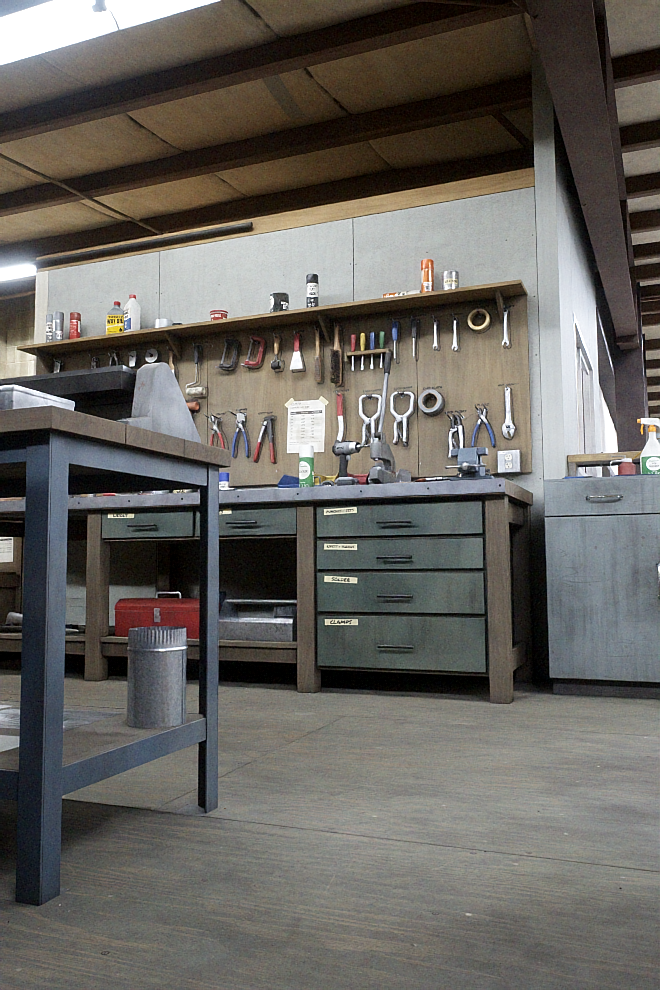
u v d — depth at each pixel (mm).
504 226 4105
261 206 6445
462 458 3252
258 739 2594
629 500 3346
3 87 4500
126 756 1569
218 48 4210
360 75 4553
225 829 1715
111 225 6975
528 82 4733
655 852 1560
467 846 1601
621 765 2227
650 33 4196
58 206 6335
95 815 1818
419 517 3401
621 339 8326
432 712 3040
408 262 4279
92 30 3624
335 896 1365
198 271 4755
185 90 4364
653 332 12683
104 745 1570
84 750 1529
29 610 1389
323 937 1216
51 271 5160
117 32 4002
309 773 2168
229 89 4636
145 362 4801
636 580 3312
